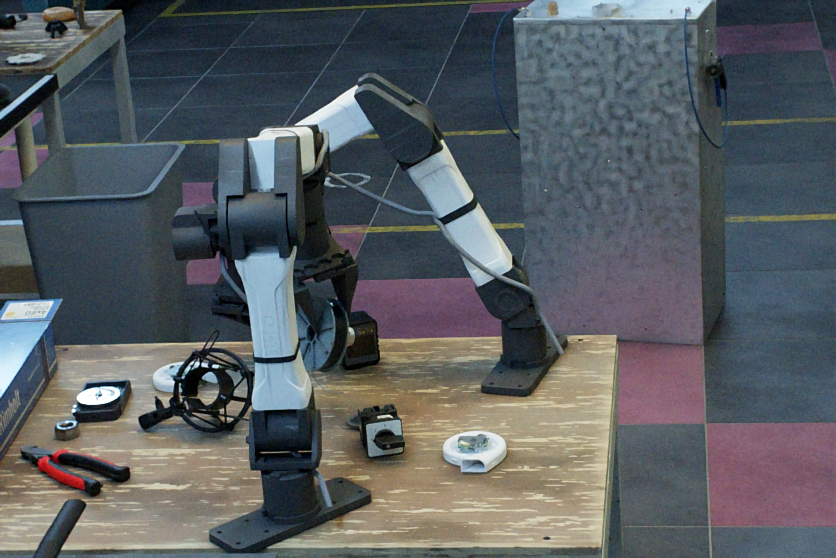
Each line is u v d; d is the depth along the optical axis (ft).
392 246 18.623
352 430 8.296
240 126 23.281
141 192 13.848
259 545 7.311
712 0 15.307
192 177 21.360
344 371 8.931
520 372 8.672
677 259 15.508
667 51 14.934
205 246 8.590
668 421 14.350
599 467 7.781
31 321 9.164
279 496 7.393
